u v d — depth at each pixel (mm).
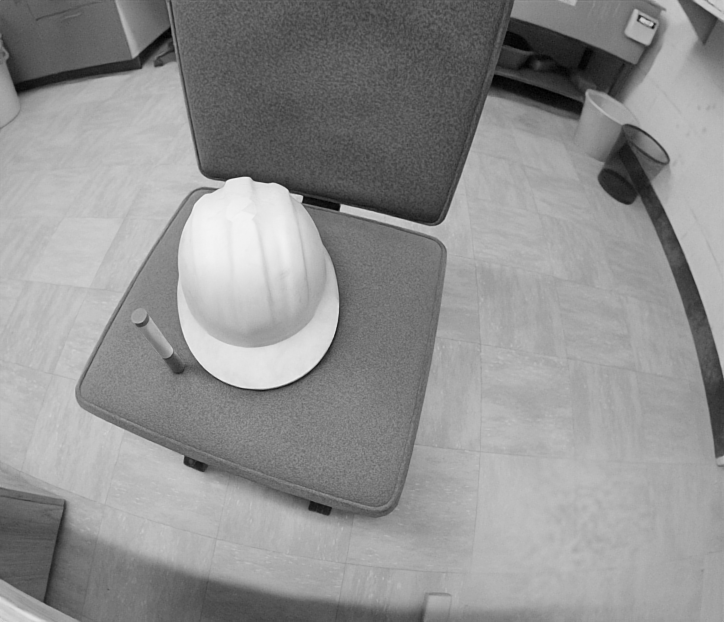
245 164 575
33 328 1056
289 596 738
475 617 689
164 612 717
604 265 1117
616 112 1300
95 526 803
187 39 403
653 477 786
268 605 729
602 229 1196
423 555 767
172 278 541
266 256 399
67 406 942
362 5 324
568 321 1019
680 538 691
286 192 443
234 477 862
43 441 897
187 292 445
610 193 1280
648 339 982
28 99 1848
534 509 791
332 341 508
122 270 1138
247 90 453
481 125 1471
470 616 692
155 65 1796
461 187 1271
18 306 1097
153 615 712
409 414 460
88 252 1181
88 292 1106
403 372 479
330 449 438
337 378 476
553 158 1384
